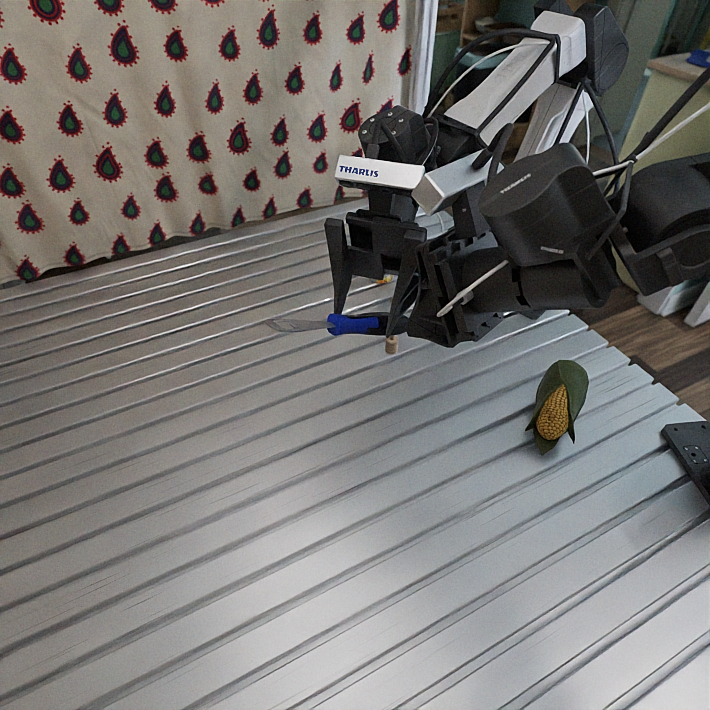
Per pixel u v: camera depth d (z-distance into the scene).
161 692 0.460
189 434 0.671
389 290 0.888
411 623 0.501
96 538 0.565
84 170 0.854
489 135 0.590
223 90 0.871
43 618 0.506
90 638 0.492
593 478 0.617
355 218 0.534
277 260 0.956
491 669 0.472
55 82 0.757
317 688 0.462
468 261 0.418
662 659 0.477
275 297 0.875
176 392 0.730
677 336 2.008
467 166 0.396
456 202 0.400
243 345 0.790
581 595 0.530
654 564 0.541
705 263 0.317
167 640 0.491
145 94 0.820
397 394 0.715
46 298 0.876
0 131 0.761
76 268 2.364
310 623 0.501
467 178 0.390
